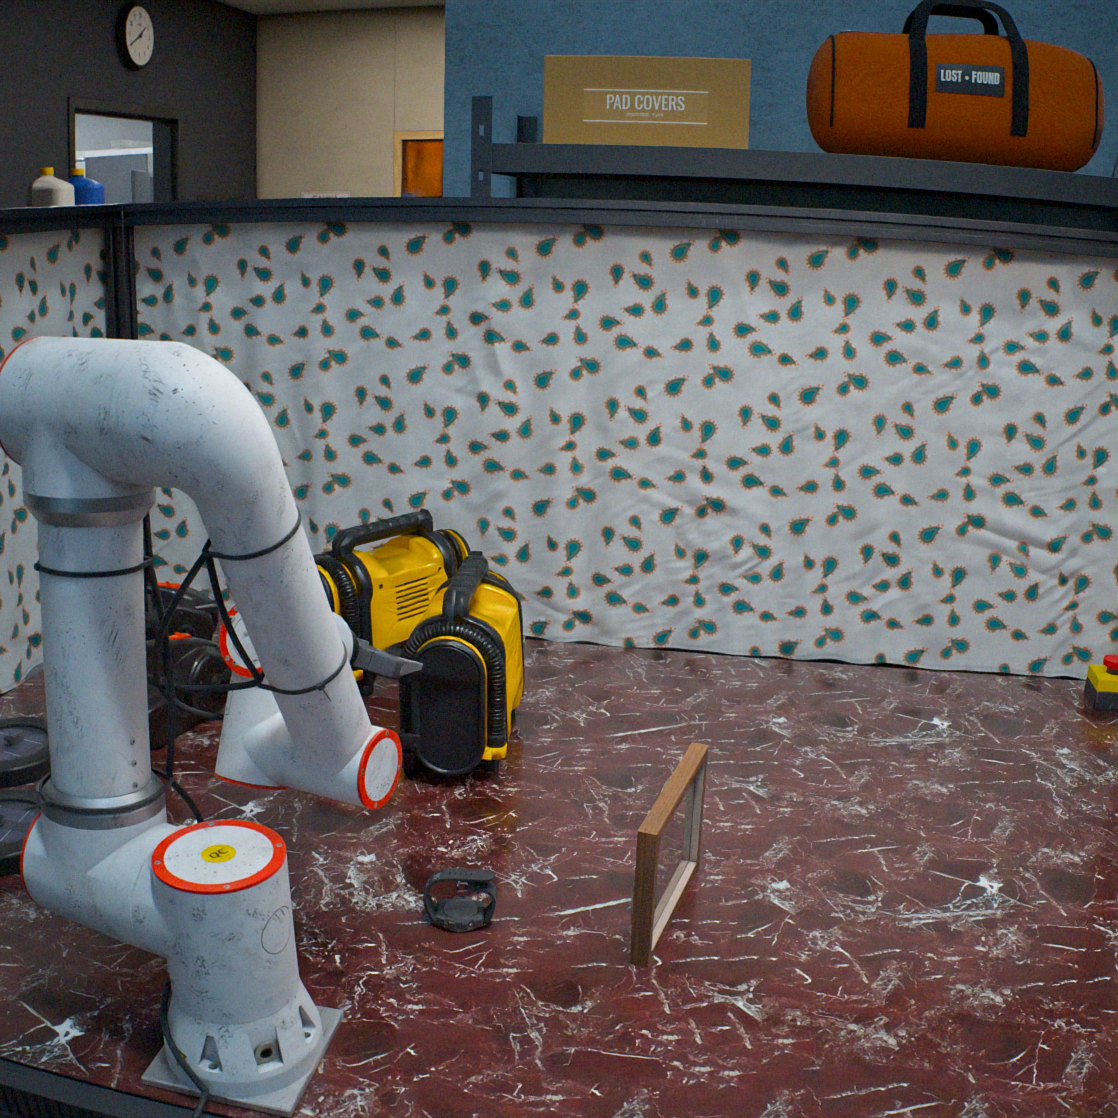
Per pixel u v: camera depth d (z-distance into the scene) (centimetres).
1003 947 117.5
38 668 356.9
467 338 192.2
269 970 93.1
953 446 182.9
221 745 112.7
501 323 189.7
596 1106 95.7
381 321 193.2
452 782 153.4
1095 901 125.1
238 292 197.0
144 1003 105.8
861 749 164.6
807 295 180.3
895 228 170.7
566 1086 98.1
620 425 191.3
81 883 94.5
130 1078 95.3
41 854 96.7
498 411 194.3
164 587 187.3
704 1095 97.0
